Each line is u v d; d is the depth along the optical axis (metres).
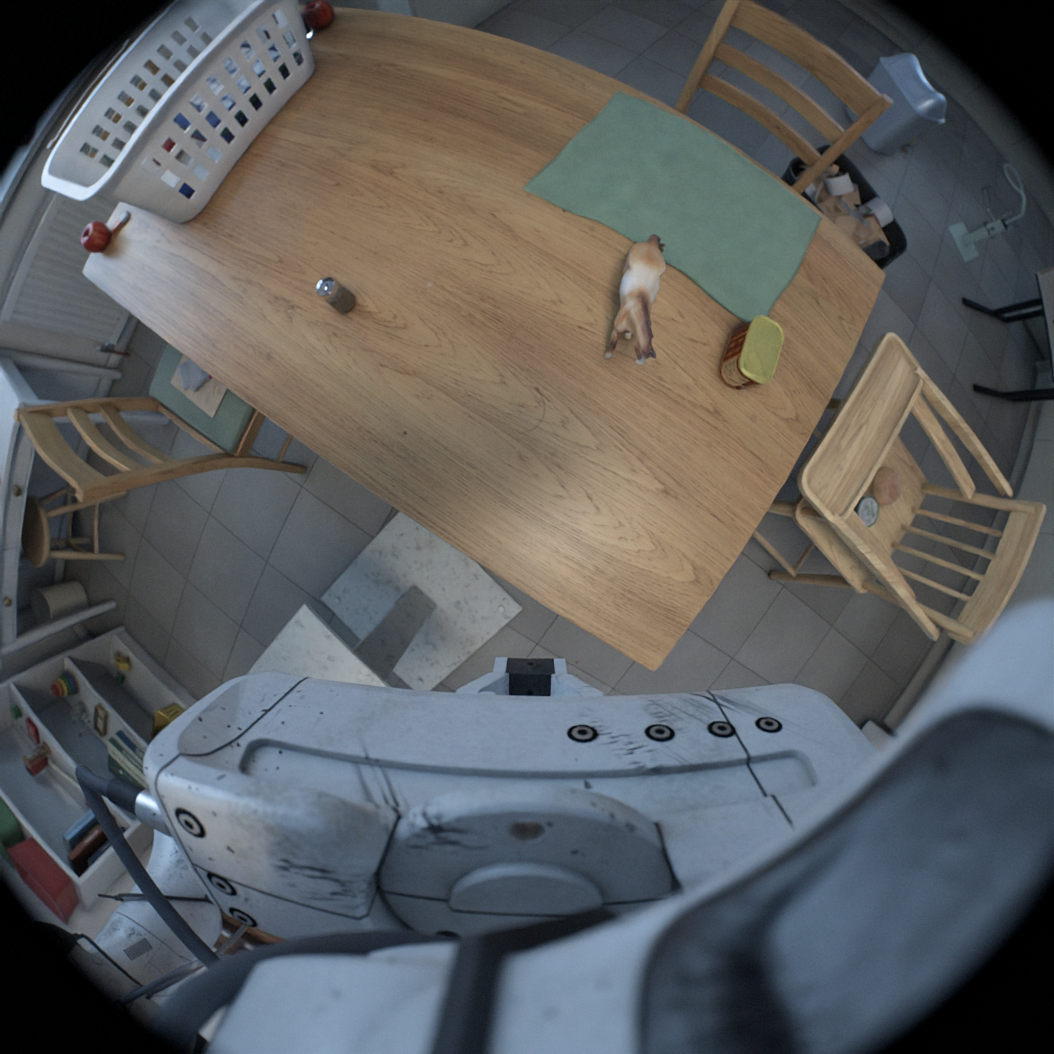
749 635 1.463
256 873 0.059
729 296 0.597
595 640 1.468
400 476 0.649
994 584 0.535
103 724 1.109
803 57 0.429
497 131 0.563
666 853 0.066
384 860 0.067
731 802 0.079
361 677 0.702
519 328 0.617
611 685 1.492
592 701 0.124
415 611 1.289
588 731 0.107
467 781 0.090
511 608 1.440
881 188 1.183
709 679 1.488
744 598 1.443
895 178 1.166
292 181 0.573
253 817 0.057
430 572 1.427
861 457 0.640
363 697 0.119
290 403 0.634
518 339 0.619
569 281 0.605
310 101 0.542
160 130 0.346
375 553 1.420
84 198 0.320
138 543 1.445
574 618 0.677
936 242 1.206
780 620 1.455
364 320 0.615
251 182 0.570
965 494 0.663
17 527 0.788
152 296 0.600
